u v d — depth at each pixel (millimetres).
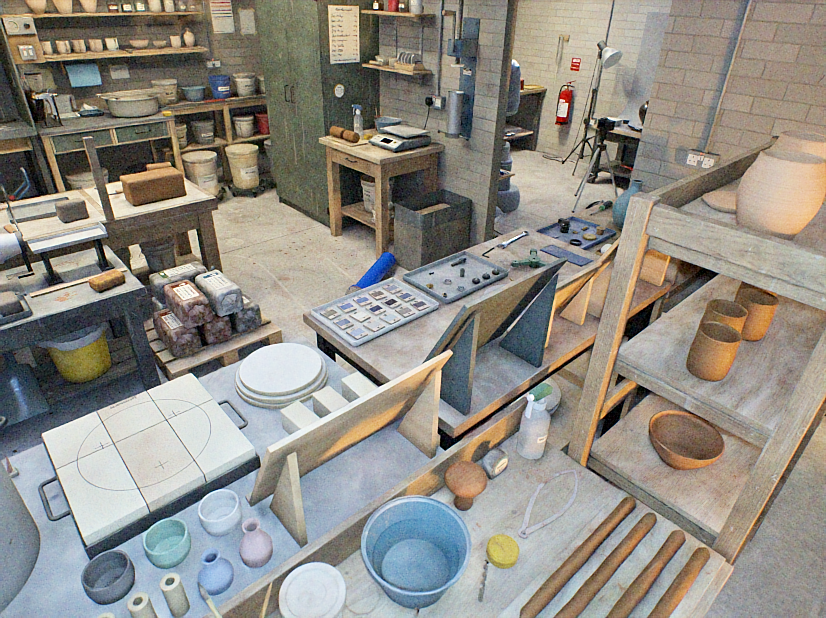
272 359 1552
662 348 1265
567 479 1325
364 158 3671
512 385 1420
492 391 1397
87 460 1180
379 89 4237
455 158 3870
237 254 4070
